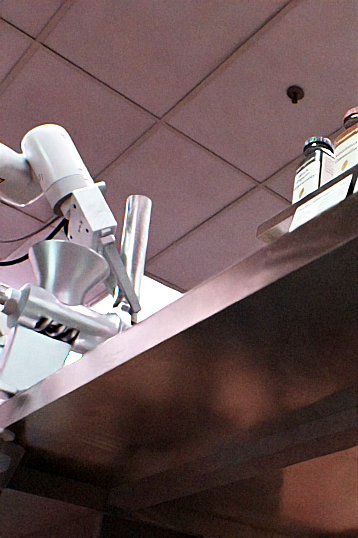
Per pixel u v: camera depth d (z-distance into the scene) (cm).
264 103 325.4
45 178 110.4
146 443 99.3
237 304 64.9
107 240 106.5
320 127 336.7
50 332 95.7
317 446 89.3
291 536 144.5
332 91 317.3
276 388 80.8
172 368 77.5
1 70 316.2
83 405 88.2
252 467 98.0
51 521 139.8
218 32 293.0
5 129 348.4
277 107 327.1
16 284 475.3
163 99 326.3
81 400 86.8
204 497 122.2
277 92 319.3
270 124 336.6
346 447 89.1
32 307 91.6
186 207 394.8
